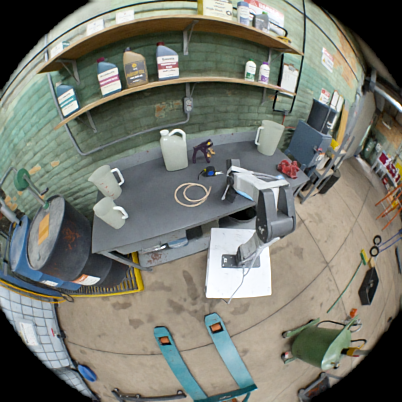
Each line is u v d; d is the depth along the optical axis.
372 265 0.748
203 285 1.168
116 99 0.529
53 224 0.457
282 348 0.601
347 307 0.611
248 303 1.024
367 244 1.080
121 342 0.669
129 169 0.897
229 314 0.968
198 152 0.989
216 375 0.484
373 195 1.830
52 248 0.357
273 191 0.295
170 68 0.422
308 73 0.601
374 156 2.724
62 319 0.563
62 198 0.551
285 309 0.913
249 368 0.506
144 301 1.034
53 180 0.639
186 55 0.456
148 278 1.193
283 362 0.454
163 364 0.569
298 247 1.338
